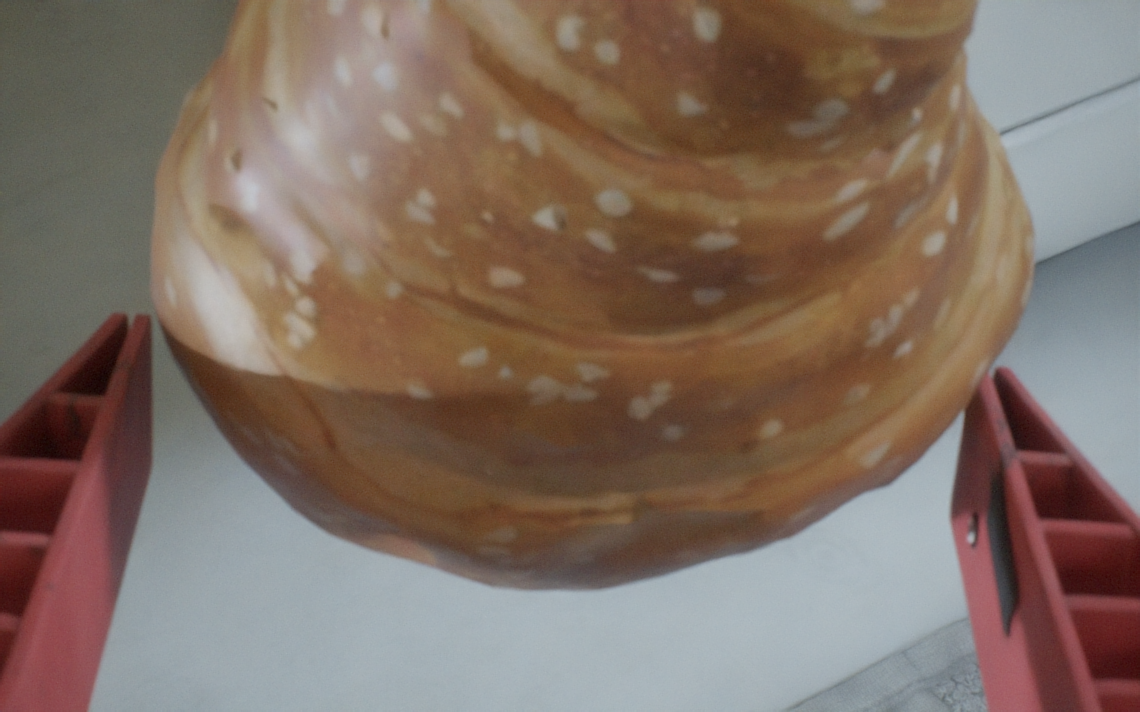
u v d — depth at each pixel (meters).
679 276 0.232
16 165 0.683
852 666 0.582
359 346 0.243
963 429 0.280
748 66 0.216
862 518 0.606
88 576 0.243
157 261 0.265
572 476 0.250
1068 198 0.619
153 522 0.612
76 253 0.664
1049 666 0.230
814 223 0.232
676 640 0.588
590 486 0.251
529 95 0.221
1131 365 0.630
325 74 0.232
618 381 0.240
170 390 0.636
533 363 0.239
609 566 0.262
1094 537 0.247
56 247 0.665
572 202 0.225
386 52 0.225
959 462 0.281
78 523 0.236
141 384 0.271
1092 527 0.247
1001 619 0.251
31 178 0.680
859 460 0.258
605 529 0.255
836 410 0.251
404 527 0.256
